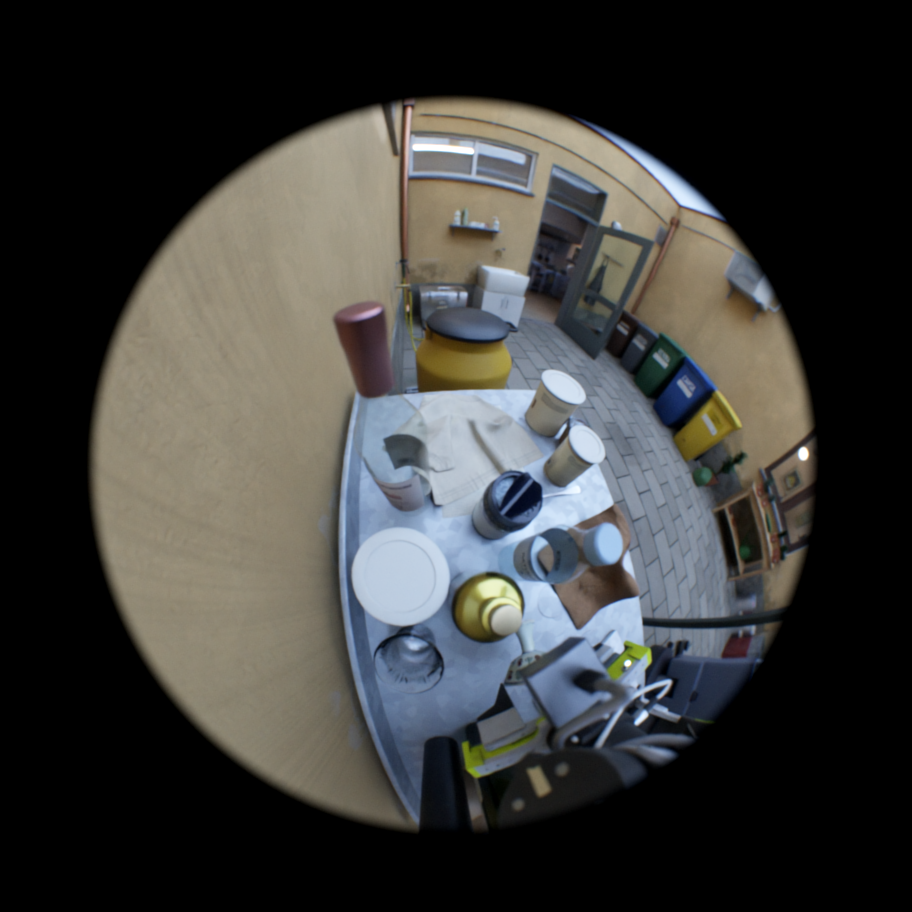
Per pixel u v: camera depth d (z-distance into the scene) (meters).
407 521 0.326
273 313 0.130
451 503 0.347
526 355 2.193
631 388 2.273
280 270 0.112
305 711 0.070
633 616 0.240
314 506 0.241
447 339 0.666
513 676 0.143
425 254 1.752
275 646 0.091
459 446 0.403
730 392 0.963
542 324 2.913
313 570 0.203
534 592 0.279
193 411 0.061
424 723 0.152
